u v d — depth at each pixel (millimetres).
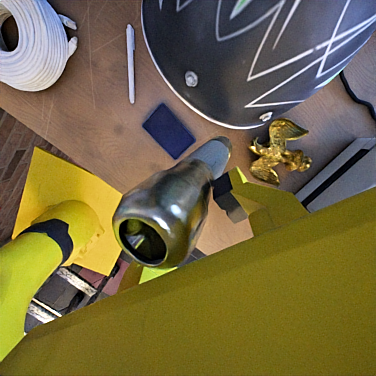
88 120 365
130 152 388
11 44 320
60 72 318
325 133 381
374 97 359
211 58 134
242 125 202
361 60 337
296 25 113
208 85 153
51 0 301
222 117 186
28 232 365
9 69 285
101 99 352
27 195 488
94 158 391
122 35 318
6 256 299
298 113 366
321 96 357
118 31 316
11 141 763
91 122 366
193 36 130
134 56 329
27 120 363
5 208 1069
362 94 356
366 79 348
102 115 362
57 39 290
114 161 394
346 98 358
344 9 112
